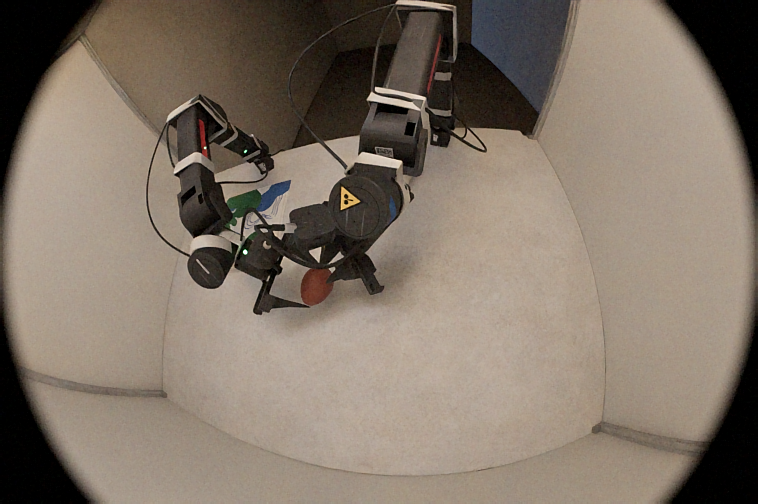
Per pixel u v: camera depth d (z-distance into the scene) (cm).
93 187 23.5
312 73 229.0
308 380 41.1
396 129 20.7
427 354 40.1
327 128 204.0
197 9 41.3
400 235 50.8
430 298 44.3
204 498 11.1
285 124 184.1
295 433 36.4
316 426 36.8
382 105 21.4
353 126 197.7
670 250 14.4
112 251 33.3
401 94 20.1
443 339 40.7
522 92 194.7
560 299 38.6
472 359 38.1
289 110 187.9
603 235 34.4
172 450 18.6
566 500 9.1
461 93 202.0
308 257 39.4
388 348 41.7
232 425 37.7
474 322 40.9
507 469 25.0
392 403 37.2
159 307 51.4
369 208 19.4
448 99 40.1
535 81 158.9
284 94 173.6
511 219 47.9
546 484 15.5
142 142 39.8
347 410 37.7
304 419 37.7
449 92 38.9
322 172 63.0
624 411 18.0
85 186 20.2
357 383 39.8
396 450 32.9
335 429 36.2
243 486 18.7
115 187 32.5
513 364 36.0
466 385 36.3
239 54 98.5
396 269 47.9
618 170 25.9
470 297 43.0
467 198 51.9
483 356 37.9
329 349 43.3
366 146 22.9
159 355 46.6
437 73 32.2
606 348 30.6
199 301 53.2
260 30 108.8
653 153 14.7
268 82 144.0
